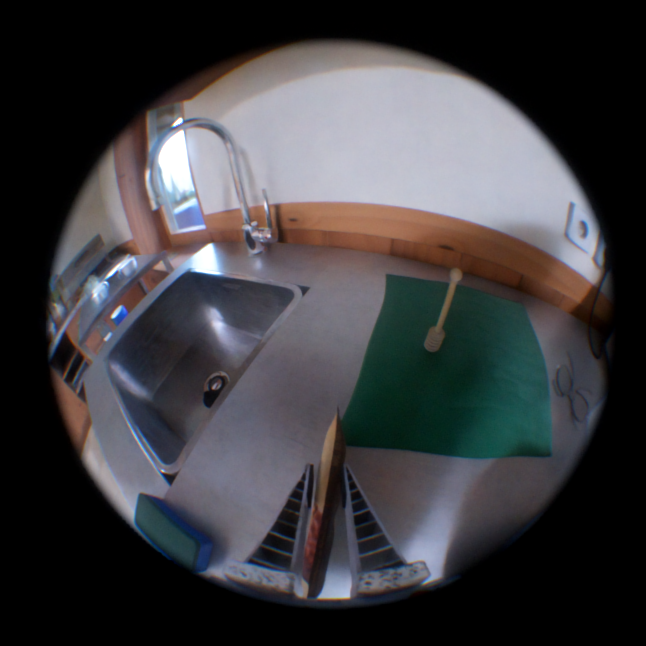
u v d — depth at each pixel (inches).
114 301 16.44
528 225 9.01
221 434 7.21
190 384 17.34
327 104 9.08
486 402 6.98
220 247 21.54
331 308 12.04
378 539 2.10
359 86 7.14
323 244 19.01
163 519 2.96
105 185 26.01
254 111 10.41
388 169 11.85
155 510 3.13
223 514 4.66
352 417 7.54
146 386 15.51
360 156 11.85
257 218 19.26
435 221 12.90
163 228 47.08
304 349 10.15
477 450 5.64
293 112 10.16
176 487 5.08
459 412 6.99
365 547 2.03
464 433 6.31
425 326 10.39
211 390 16.39
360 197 14.37
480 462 5.29
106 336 24.15
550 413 5.31
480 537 2.75
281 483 5.86
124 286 17.59
